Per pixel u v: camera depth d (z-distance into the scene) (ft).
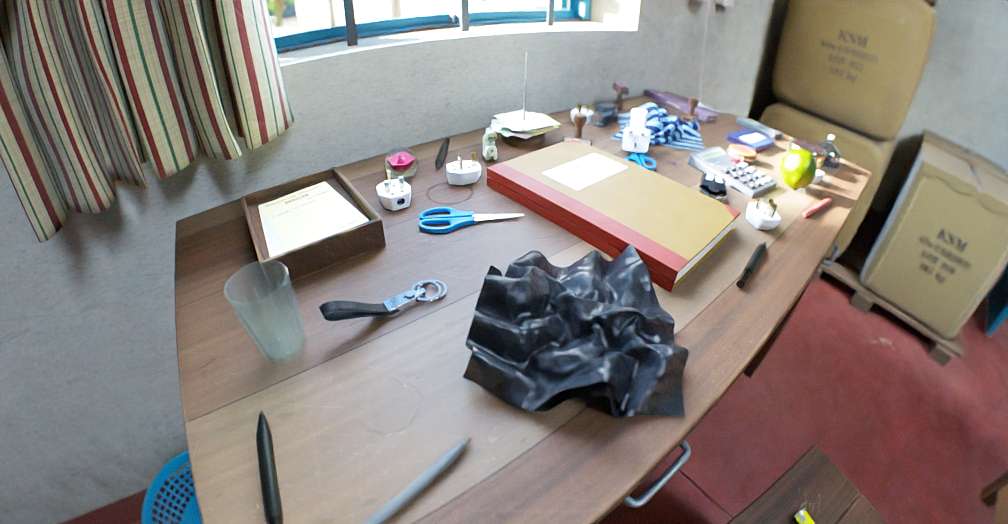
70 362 1.727
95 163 1.234
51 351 1.624
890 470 2.697
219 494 0.788
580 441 0.950
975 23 3.477
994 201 2.679
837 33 3.797
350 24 2.163
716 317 1.284
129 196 1.647
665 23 3.399
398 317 1.307
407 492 0.818
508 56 2.631
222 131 1.523
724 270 1.490
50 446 1.776
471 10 14.782
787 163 2.050
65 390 1.754
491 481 0.870
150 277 1.894
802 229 1.743
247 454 0.887
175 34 1.287
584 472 0.882
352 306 1.211
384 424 0.990
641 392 0.996
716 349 1.170
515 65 2.702
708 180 2.006
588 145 2.241
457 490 0.852
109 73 1.133
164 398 2.254
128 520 2.427
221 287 1.409
